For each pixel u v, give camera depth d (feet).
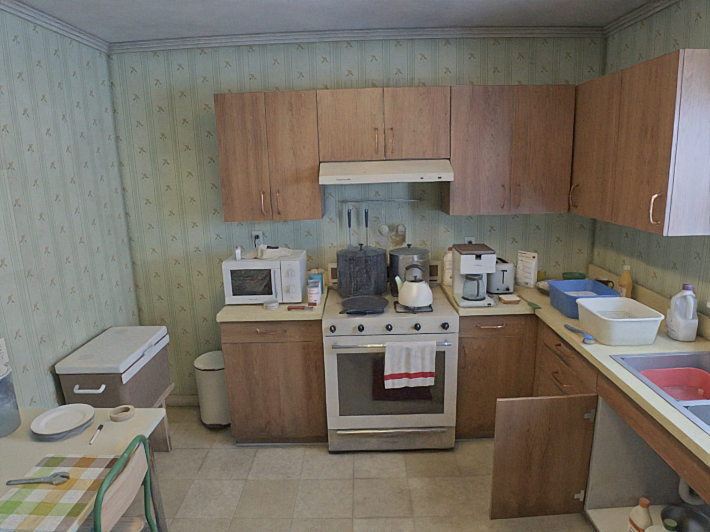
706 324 6.622
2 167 6.486
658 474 6.722
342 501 7.833
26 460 5.087
